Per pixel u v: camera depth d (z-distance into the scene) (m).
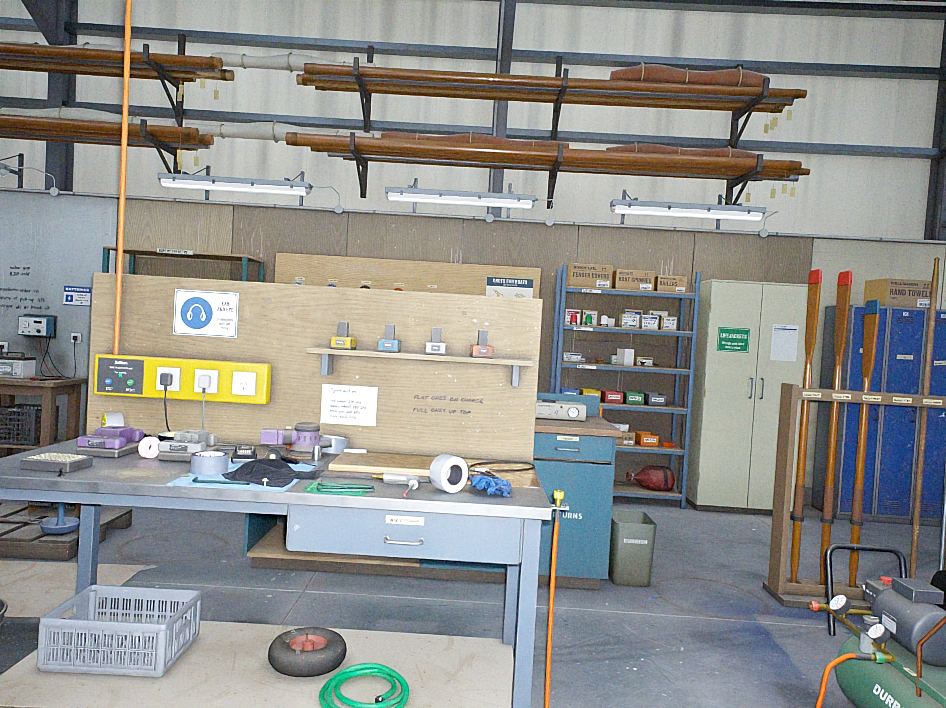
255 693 2.185
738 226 6.540
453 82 5.860
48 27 6.204
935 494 5.892
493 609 3.524
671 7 6.417
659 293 5.883
